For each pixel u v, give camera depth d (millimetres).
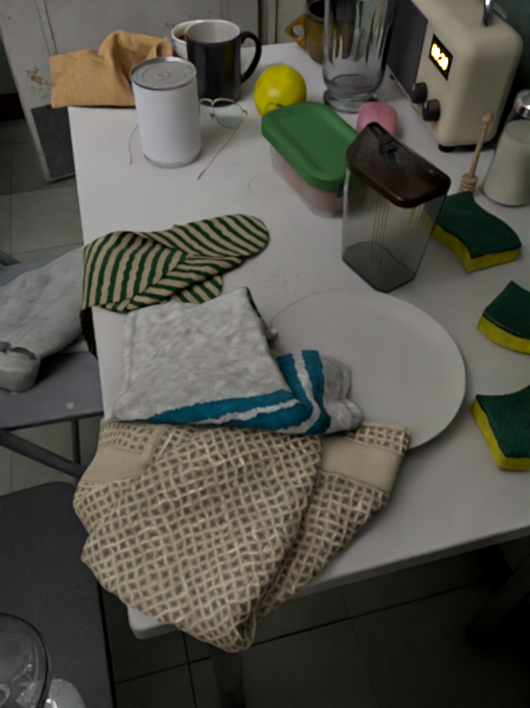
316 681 1083
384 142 591
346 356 603
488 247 679
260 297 664
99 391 922
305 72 995
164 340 578
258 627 1140
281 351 601
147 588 449
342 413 521
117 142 858
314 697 1067
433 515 503
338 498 486
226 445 483
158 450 491
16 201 1967
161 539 465
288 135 754
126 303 648
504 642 1126
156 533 465
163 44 896
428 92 829
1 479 1332
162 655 1108
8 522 788
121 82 898
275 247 717
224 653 731
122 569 459
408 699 1066
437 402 562
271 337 585
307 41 989
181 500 467
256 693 1070
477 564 1219
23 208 1944
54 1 1670
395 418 555
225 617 421
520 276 688
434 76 805
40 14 1671
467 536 492
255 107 922
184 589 446
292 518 465
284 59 1024
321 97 943
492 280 683
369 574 484
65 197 1982
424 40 819
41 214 1925
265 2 2014
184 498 467
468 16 764
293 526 464
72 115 904
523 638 1108
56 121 1895
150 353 581
